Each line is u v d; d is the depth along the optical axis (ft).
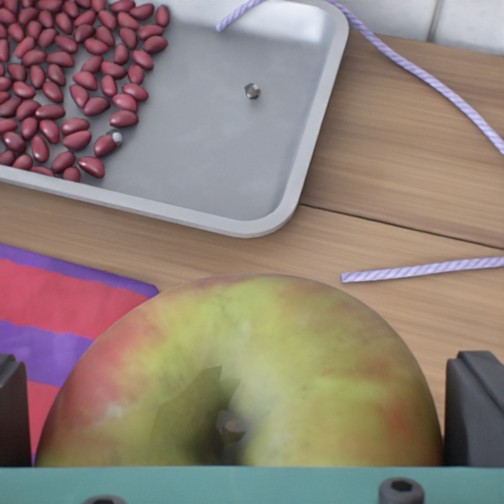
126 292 1.261
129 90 1.499
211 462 0.423
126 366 0.425
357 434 0.391
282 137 1.462
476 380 0.414
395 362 0.430
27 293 1.277
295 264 1.313
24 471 0.237
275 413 0.409
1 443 0.416
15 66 1.540
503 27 1.575
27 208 1.393
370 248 1.327
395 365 0.428
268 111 1.500
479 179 1.404
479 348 1.218
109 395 0.418
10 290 1.287
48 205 1.395
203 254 1.329
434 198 1.382
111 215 1.379
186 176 1.416
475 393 0.397
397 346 0.445
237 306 0.441
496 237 1.333
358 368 0.414
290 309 0.436
